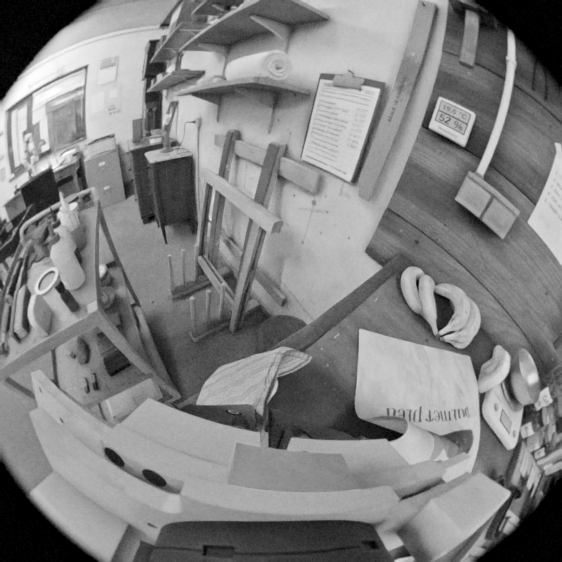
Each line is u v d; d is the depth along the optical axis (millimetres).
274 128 680
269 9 226
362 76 354
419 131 329
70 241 323
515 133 147
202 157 1250
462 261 378
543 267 197
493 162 228
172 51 862
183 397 881
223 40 490
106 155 1503
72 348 484
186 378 956
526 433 129
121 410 633
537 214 180
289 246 907
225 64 670
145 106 1298
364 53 300
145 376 519
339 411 214
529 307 245
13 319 167
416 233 453
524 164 165
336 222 666
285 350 153
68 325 245
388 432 197
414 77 251
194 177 1491
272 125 680
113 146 1536
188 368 997
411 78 258
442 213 379
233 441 51
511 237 256
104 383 462
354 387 238
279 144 646
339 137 499
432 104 267
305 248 834
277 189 819
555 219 139
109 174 1689
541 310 213
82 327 273
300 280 940
